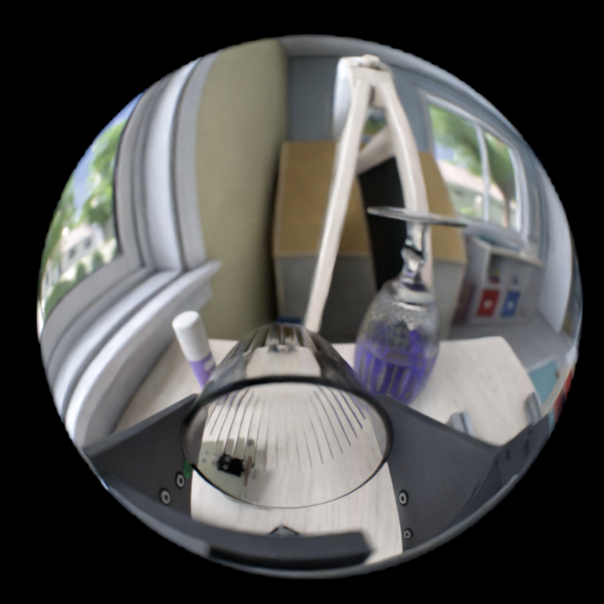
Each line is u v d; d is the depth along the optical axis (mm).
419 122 1108
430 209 844
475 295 1444
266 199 905
